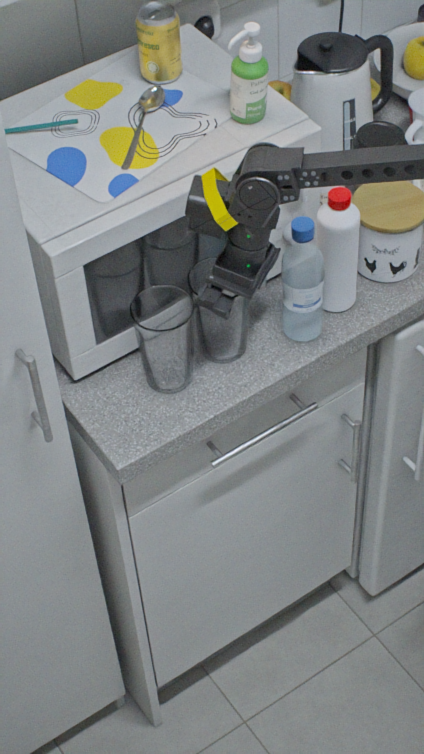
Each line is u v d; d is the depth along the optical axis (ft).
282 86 7.138
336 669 8.094
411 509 7.747
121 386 5.911
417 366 6.624
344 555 7.903
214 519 6.632
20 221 4.731
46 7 6.214
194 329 6.143
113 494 5.914
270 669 8.118
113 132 5.807
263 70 5.594
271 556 7.303
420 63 7.332
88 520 6.618
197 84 6.039
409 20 7.920
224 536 6.814
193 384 5.897
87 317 5.651
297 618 8.369
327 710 7.898
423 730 7.769
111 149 5.719
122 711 7.963
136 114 5.895
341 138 6.656
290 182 5.013
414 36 7.556
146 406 5.818
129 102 5.964
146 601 6.757
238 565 7.128
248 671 8.116
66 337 5.657
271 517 6.998
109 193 5.503
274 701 7.964
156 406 5.815
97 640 7.115
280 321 6.152
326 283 6.035
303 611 8.404
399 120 7.221
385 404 6.797
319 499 7.208
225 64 6.163
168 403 5.824
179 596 6.943
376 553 7.888
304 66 6.757
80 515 6.215
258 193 5.038
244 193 5.052
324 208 5.780
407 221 6.016
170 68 5.965
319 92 6.478
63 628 6.807
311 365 5.986
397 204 6.105
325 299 6.122
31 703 7.126
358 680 8.031
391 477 7.287
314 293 5.804
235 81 5.641
